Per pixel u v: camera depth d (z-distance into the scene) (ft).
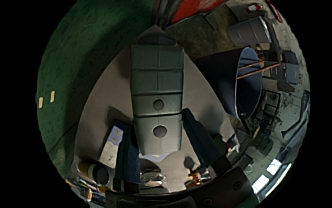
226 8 2.745
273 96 4.985
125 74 0.352
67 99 0.495
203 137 0.165
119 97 0.367
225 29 3.158
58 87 0.263
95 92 0.318
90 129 0.339
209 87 0.498
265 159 5.650
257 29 1.506
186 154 0.602
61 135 0.404
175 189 0.883
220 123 0.621
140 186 0.619
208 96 0.512
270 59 2.634
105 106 0.352
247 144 9.252
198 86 0.474
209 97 0.516
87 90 0.989
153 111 0.180
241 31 2.426
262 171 4.374
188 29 2.724
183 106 0.477
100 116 0.352
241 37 2.711
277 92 4.156
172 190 0.875
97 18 0.256
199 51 3.100
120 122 0.382
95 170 0.286
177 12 1.216
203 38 2.993
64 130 0.514
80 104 0.941
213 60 1.462
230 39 3.398
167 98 0.182
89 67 0.695
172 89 0.181
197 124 0.201
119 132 0.341
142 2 0.447
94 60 0.705
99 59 0.800
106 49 0.779
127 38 1.002
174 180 0.724
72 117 0.763
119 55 0.318
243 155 9.500
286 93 2.844
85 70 0.646
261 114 5.155
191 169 0.657
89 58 0.582
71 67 0.364
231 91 1.054
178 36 2.717
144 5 0.519
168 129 0.202
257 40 2.001
